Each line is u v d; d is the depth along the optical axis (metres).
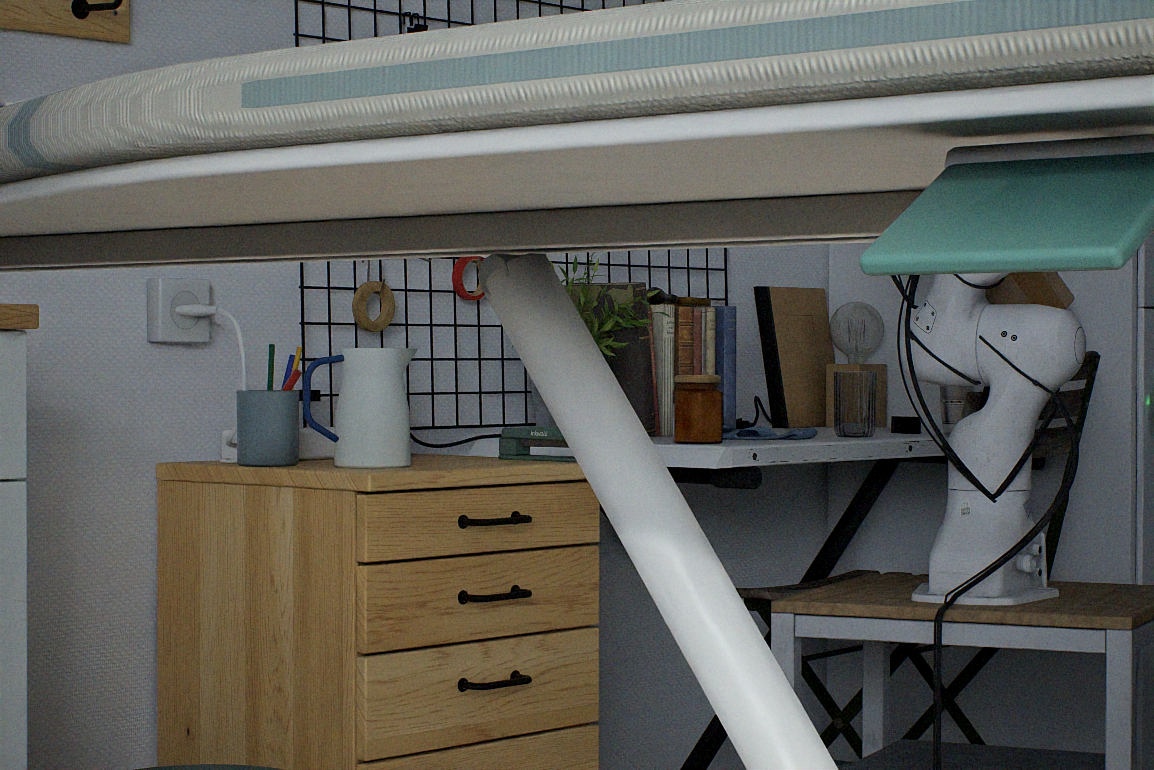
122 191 0.675
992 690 4.037
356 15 3.405
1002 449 3.149
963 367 3.172
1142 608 3.020
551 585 3.119
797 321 4.152
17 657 2.509
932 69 0.459
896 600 3.111
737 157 0.553
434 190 0.668
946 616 3.014
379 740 2.890
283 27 3.302
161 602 3.125
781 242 0.731
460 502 2.990
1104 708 3.896
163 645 3.123
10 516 2.500
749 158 0.555
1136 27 0.428
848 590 3.240
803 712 0.716
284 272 3.309
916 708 4.138
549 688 3.118
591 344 0.769
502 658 3.050
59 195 0.694
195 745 3.081
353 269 3.374
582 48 0.515
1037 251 0.444
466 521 2.983
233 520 3.027
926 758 3.237
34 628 3.004
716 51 0.491
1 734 2.495
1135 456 3.871
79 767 3.058
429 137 0.560
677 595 0.729
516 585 3.065
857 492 4.039
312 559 2.929
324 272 3.365
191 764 3.087
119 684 3.104
